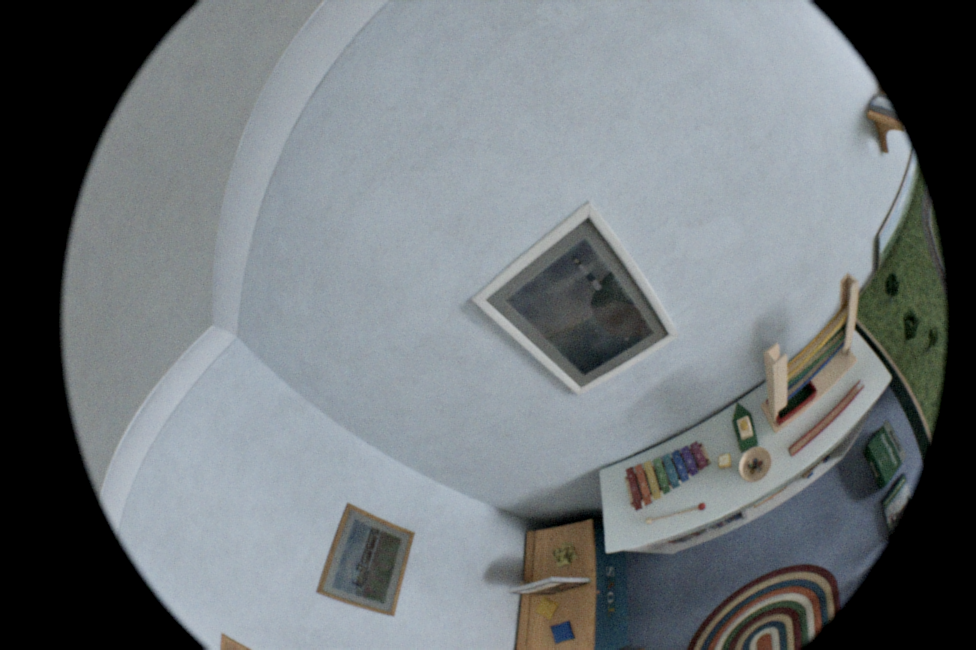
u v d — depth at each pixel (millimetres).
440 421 853
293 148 408
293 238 533
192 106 120
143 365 266
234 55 118
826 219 330
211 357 635
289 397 868
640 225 460
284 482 661
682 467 676
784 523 572
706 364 625
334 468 854
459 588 837
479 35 291
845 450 430
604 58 296
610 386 694
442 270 555
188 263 369
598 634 608
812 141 241
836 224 321
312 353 751
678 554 931
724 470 573
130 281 161
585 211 443
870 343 298
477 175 444
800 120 228
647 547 792
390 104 370
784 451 440
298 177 447
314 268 577
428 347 676
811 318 491
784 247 412
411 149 421
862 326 337
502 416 801
